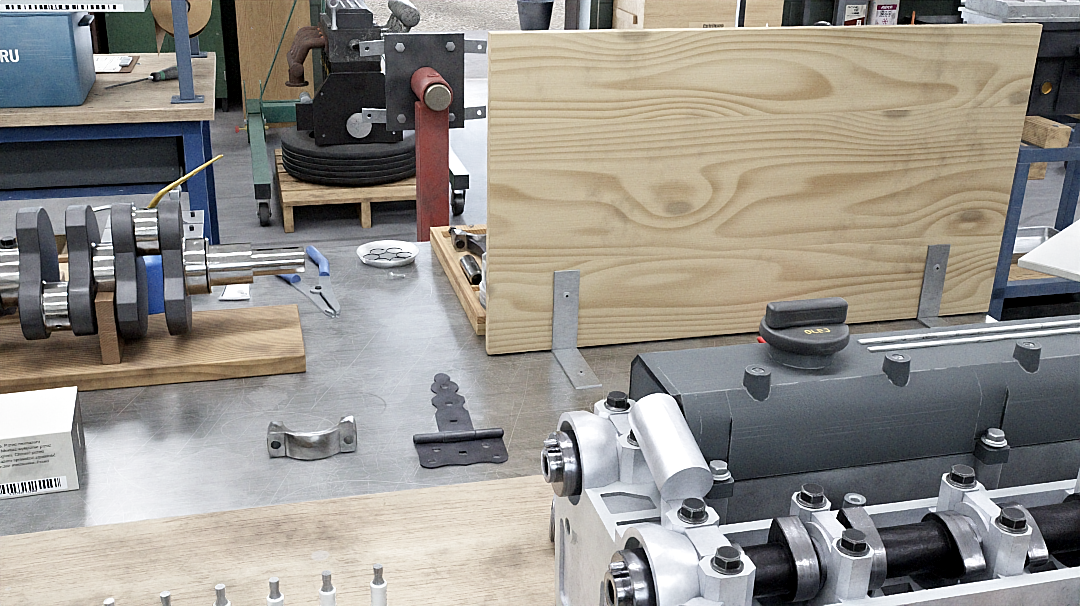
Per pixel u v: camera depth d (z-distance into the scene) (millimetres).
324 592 700
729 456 661
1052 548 620
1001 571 592
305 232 4277
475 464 1062
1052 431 719
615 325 1311
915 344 722
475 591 833
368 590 831
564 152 1215
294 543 885
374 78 4286
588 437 664
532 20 8657
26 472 984
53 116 2350
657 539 560
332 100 4277
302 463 1056
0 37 2314
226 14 6377
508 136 1193
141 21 5809
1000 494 666
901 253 1375
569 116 1201
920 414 686
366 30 4236
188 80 2458
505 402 1181
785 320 689
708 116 1242
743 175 1280
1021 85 1329
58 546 873
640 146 1235
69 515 966
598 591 647
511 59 1162
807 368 689
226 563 858
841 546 567
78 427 1038
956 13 7538
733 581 545
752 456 666
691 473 597
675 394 653
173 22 2406
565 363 1266
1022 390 700
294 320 1313
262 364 1219
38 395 1041
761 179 1288
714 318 1342
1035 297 3824
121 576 840
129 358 1207
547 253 1255
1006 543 586
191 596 820
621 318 1310
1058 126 3210
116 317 1187
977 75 1309
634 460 660
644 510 640
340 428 1065
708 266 1313
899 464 697
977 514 608
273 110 5372
